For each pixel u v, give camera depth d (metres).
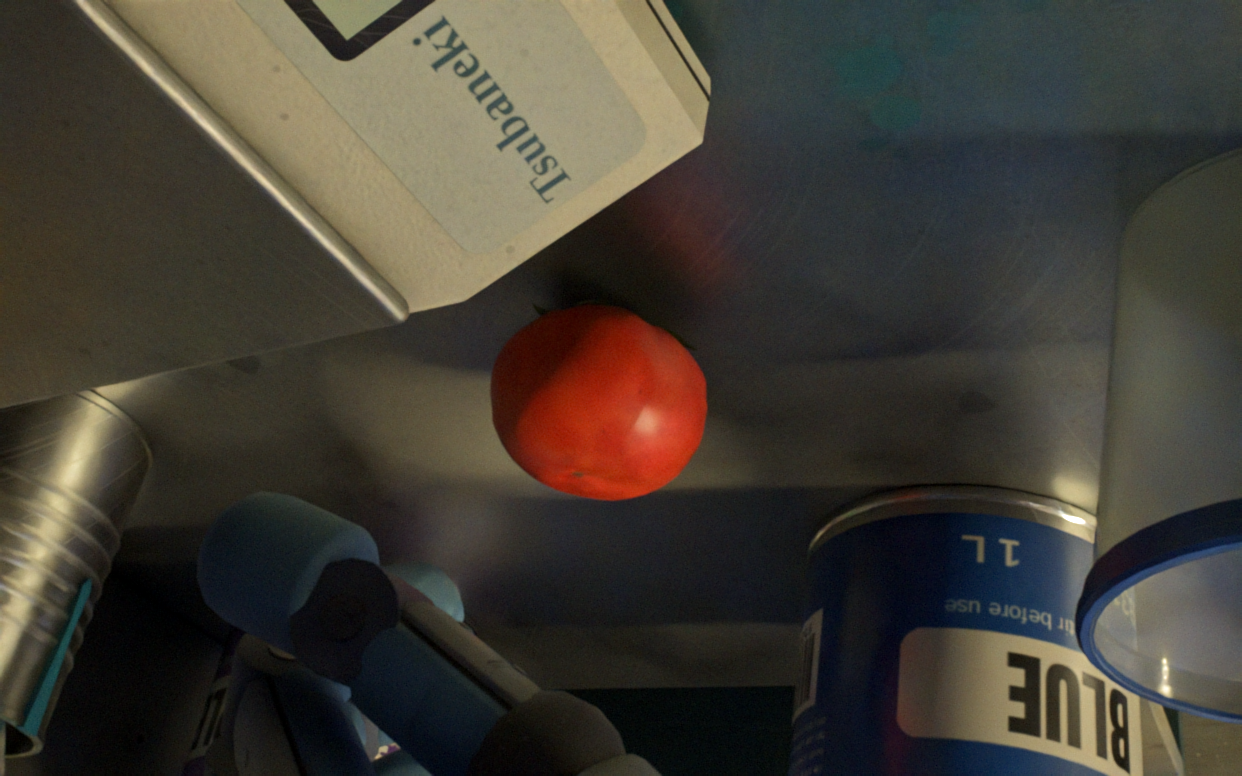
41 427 0.456
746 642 0.560
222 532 0.165
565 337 0.344
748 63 0.293
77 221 0.276
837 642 0.422
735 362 0.389
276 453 0.486
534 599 0.559
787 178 0.321
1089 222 0.317
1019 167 0.305
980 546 0.413
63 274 0.294
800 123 0.305
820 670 0.424
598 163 0.279
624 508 0.477
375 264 0.287
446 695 0.151
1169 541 0.243
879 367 0.380
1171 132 0.289
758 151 0.315
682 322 0.377
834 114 0.301
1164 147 0.293
